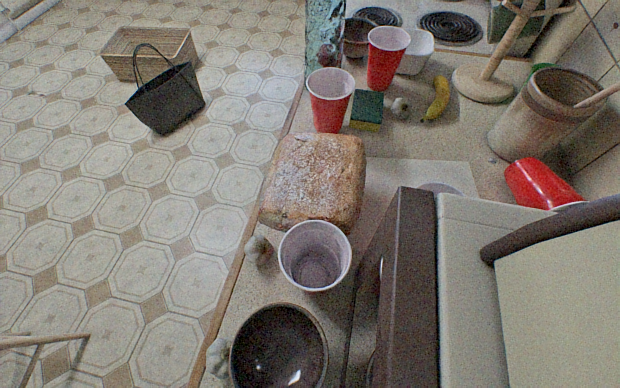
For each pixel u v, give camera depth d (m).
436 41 0.823
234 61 2.267
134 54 1.496
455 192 0.400
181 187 1.628
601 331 0.110
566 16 0.647
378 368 0.176
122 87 2.105
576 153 0.546
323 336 0.346
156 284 1.337
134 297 1.306
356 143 0.457
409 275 0.184
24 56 2.323
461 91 0.676
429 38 0.708
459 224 0.201
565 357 0.118
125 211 1.547
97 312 1.273
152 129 1.776
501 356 0.158
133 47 2.381
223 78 2.153
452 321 0.167
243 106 1.986
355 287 0.392
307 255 0.453
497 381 0.151
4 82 2.146
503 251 0.167
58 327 1.241
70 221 1.517
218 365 0.357
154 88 1.742
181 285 1.334
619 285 0.109
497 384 0.151
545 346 0.128
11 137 1.844
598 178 0.488
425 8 0.933
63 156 1.756
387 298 0.187
